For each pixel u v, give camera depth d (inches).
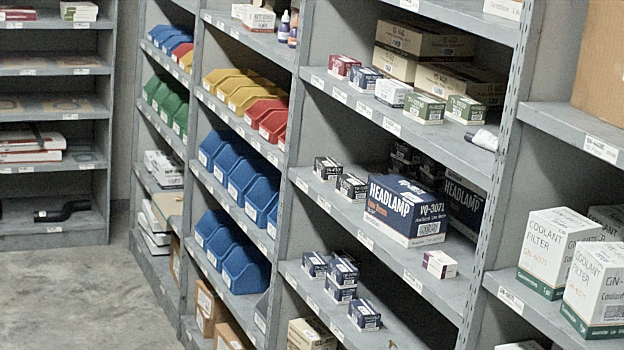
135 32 174.72
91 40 169.20
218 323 129.35
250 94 113.62
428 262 70.73
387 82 76.80
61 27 148.62
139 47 153.29
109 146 161.07
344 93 79.66
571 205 63.25
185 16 155.46
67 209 165.45
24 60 153.90
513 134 57.45
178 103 145.06
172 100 144.30
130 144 183.29
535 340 67.21
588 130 51.10
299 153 92.86
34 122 169.74
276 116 103.13
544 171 60.53
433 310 88.94
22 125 166.08
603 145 49.24
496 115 78.11
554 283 56.65
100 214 170.51
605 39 53.73
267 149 97.85
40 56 159.22
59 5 163.50
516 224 61.14
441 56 84.60
